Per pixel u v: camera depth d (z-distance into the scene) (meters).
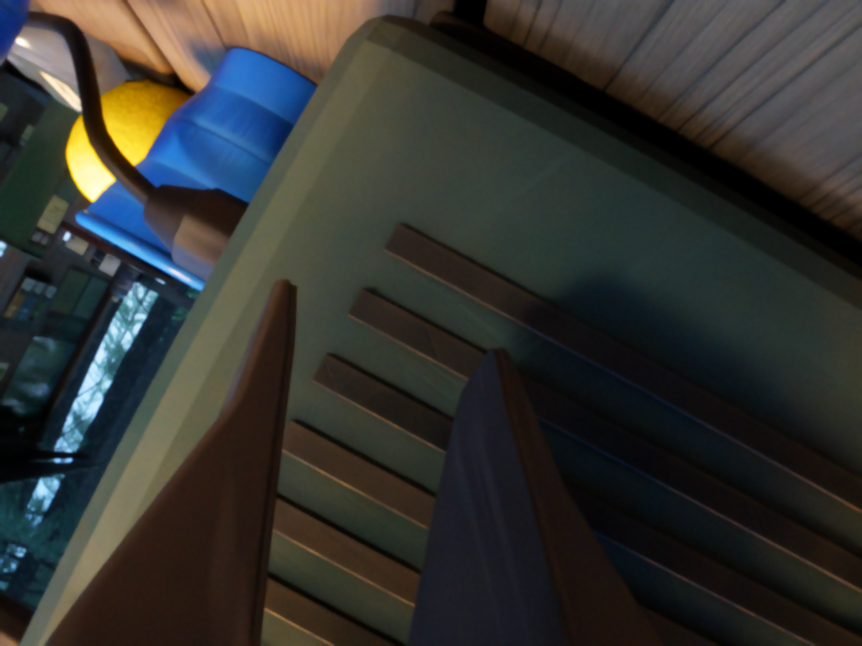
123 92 0.410
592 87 0.201
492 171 0.180
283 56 0.298
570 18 0.175
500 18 0.191
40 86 7.660
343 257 0.178
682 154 0.211
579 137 0.182
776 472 0.178
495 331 0.178
